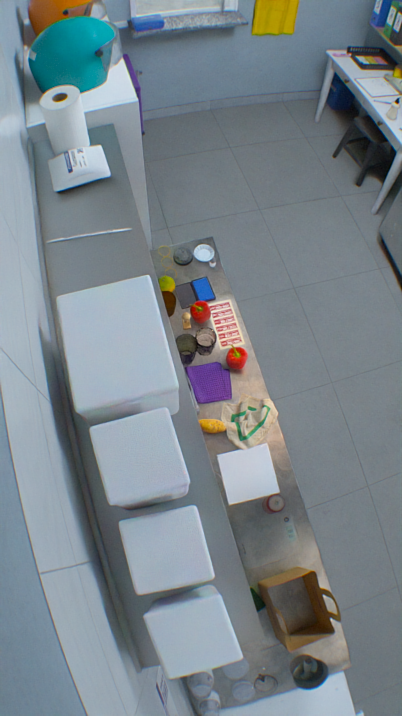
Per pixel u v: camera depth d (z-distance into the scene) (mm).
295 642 1338
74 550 688
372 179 3438
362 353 2866
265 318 2944
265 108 3725
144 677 822
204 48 3076
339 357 2853
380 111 2714
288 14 2870
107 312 898
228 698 1360
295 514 1645
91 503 908
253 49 3174
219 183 3358
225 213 3250
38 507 577
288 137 3583
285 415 2711
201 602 703
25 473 569
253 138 3562
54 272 1138
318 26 3029
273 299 2996
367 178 3439
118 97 1346
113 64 1426
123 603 852
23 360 729
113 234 1182
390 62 2974
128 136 1471
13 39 1244
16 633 352
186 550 737
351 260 3128
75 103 1121
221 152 3487
